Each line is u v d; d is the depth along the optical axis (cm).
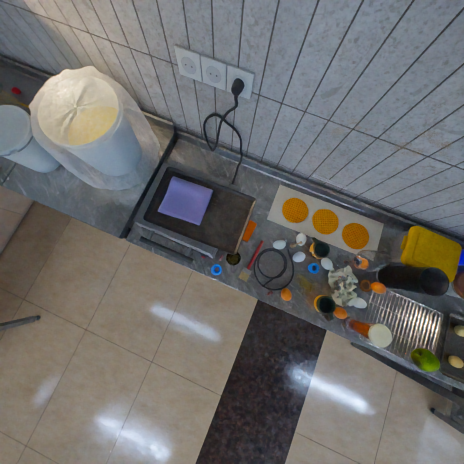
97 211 90.4
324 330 166.3
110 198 91.6
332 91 53.0
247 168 98.5
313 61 48.4
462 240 88.4
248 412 155.6
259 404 156.6
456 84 41.8
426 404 156.5
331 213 93.8
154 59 66.4
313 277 89.0
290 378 159.9
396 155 62.8
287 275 89.2
